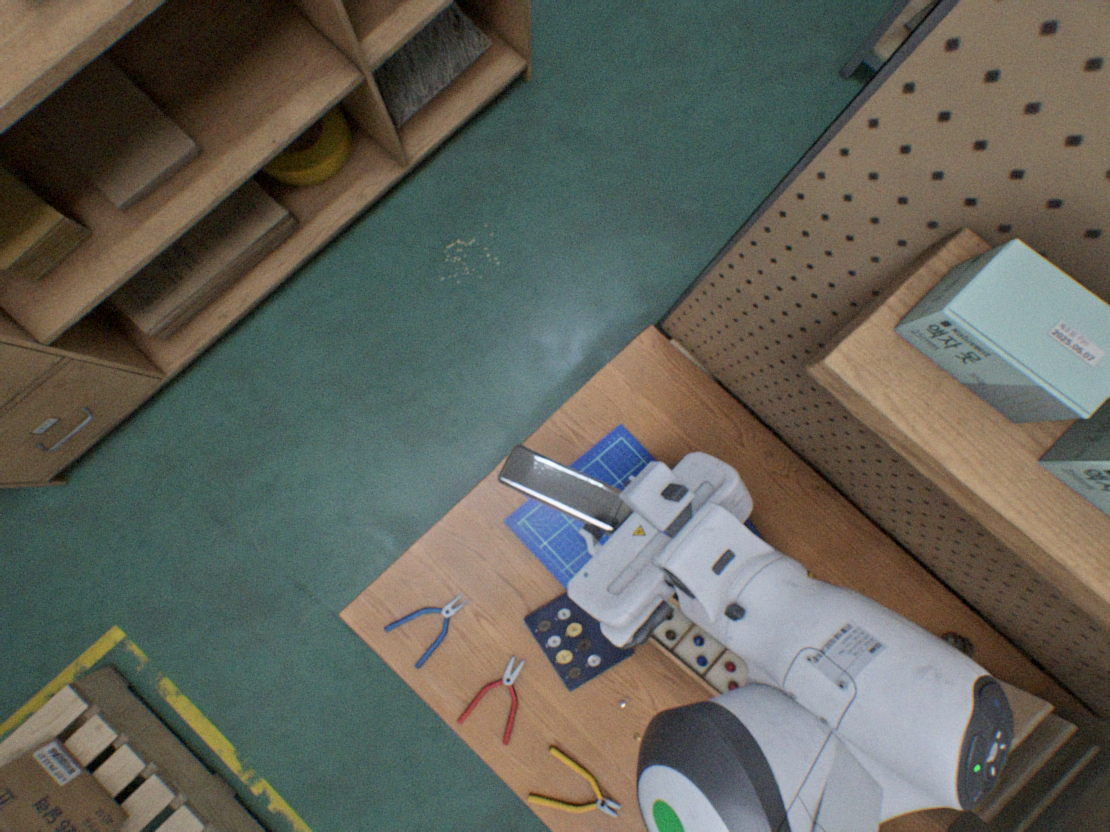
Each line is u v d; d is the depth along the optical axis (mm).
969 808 247
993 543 538
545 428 725
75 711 1382
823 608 297
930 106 262
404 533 1560
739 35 1704
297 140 1582
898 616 289
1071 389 248
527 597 704
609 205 1653
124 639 1534
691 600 351
